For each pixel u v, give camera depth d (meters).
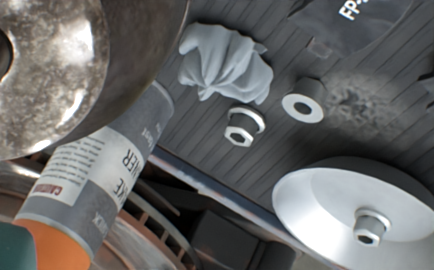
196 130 0.859
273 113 0.795
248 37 0.721
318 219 0.857
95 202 0.768
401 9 0.620
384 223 0.824
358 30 0.651
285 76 0.750
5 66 0.167
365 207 0.826
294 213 0.846
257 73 0.733
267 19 0.707
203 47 0.722
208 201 1.063
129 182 0.798
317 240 0.863
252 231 1.046
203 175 0.909
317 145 0.805
